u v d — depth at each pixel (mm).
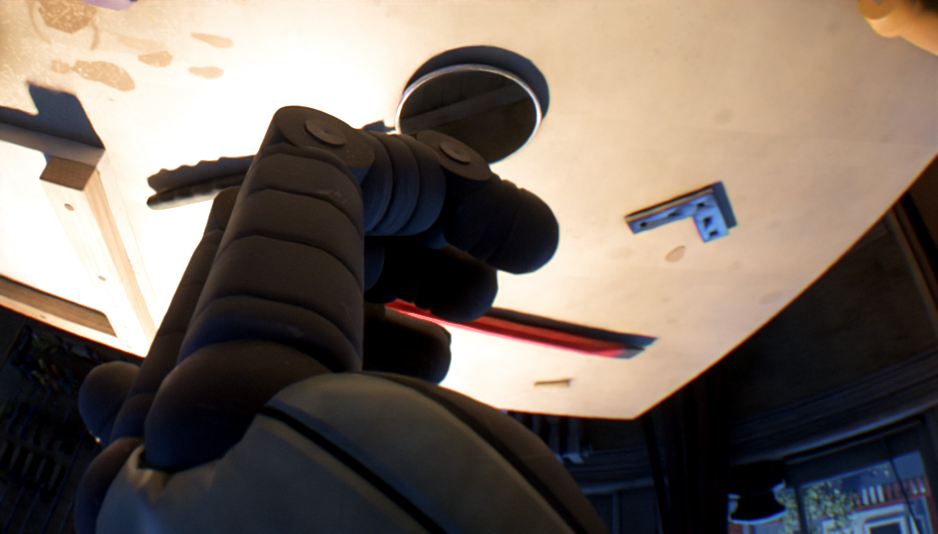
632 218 307
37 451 2180
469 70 279
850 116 217
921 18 150
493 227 99
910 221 813
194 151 399
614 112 271
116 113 400
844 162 233
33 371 2308
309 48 310
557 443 1411
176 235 483
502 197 101
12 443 2221
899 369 777
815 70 213
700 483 1032
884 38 188
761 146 249
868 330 922
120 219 473
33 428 2277
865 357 890
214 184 395
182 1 318
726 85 238
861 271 1030
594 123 279
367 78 310
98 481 56
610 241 330
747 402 1143
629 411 487
